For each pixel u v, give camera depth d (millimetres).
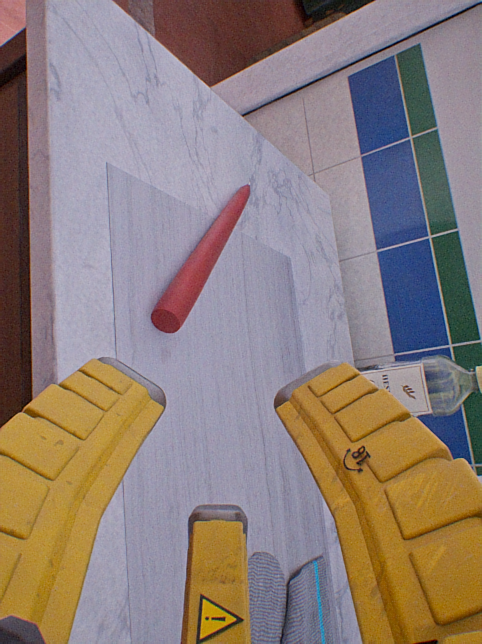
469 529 69
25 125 331
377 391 108
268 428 415
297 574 409
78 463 90
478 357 582
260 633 343
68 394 105
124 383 121
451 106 636
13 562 67
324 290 597
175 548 293
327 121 726
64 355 253
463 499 74
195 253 352
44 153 275
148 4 1888
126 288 301
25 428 89
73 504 82
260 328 438
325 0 3468
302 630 367
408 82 668
